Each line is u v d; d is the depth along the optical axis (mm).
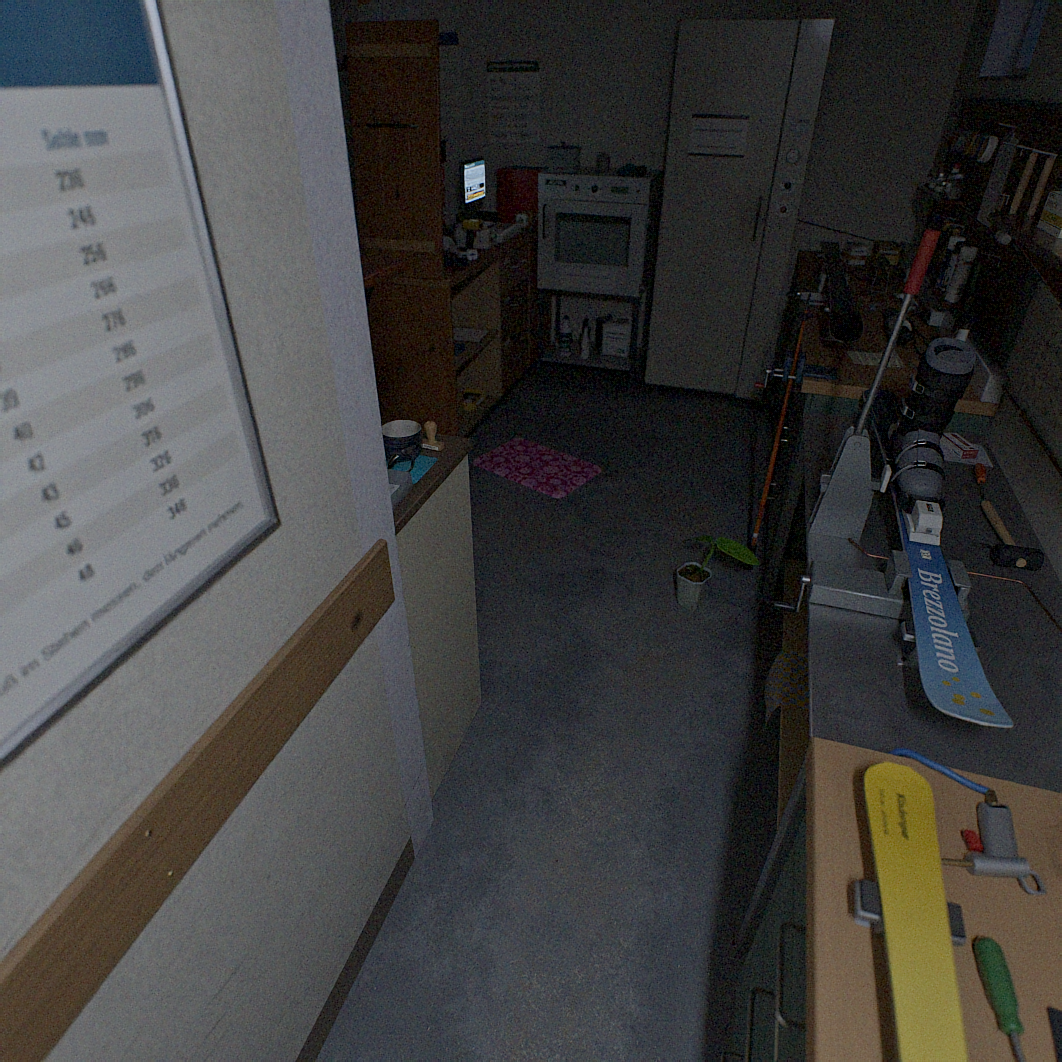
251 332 853
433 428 1645
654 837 1860
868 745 1153
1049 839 910
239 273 814
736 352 4160
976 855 866
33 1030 689
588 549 2997
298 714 1088
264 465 901
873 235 3979
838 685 1269
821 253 3443
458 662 1959
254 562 942
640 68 3885
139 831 792
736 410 4267
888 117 3654
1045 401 1835
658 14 3720
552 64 4007
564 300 4764
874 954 789
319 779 1228
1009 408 2090
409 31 2684
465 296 3853
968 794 970
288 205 874
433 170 2902
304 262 927
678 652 2465
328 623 1128
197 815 890
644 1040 1458
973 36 3270
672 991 1539
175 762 858
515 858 1807
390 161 2939
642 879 1761
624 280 4105
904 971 718
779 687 2052
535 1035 1464
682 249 3937
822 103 3712
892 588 1394
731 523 3182
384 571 1292
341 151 959
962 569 1385
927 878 808
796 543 2662
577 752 2095
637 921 1671
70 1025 759
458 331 3861
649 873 1774
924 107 3582
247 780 985
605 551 2986
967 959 783
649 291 4520
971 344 2374
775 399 4422
